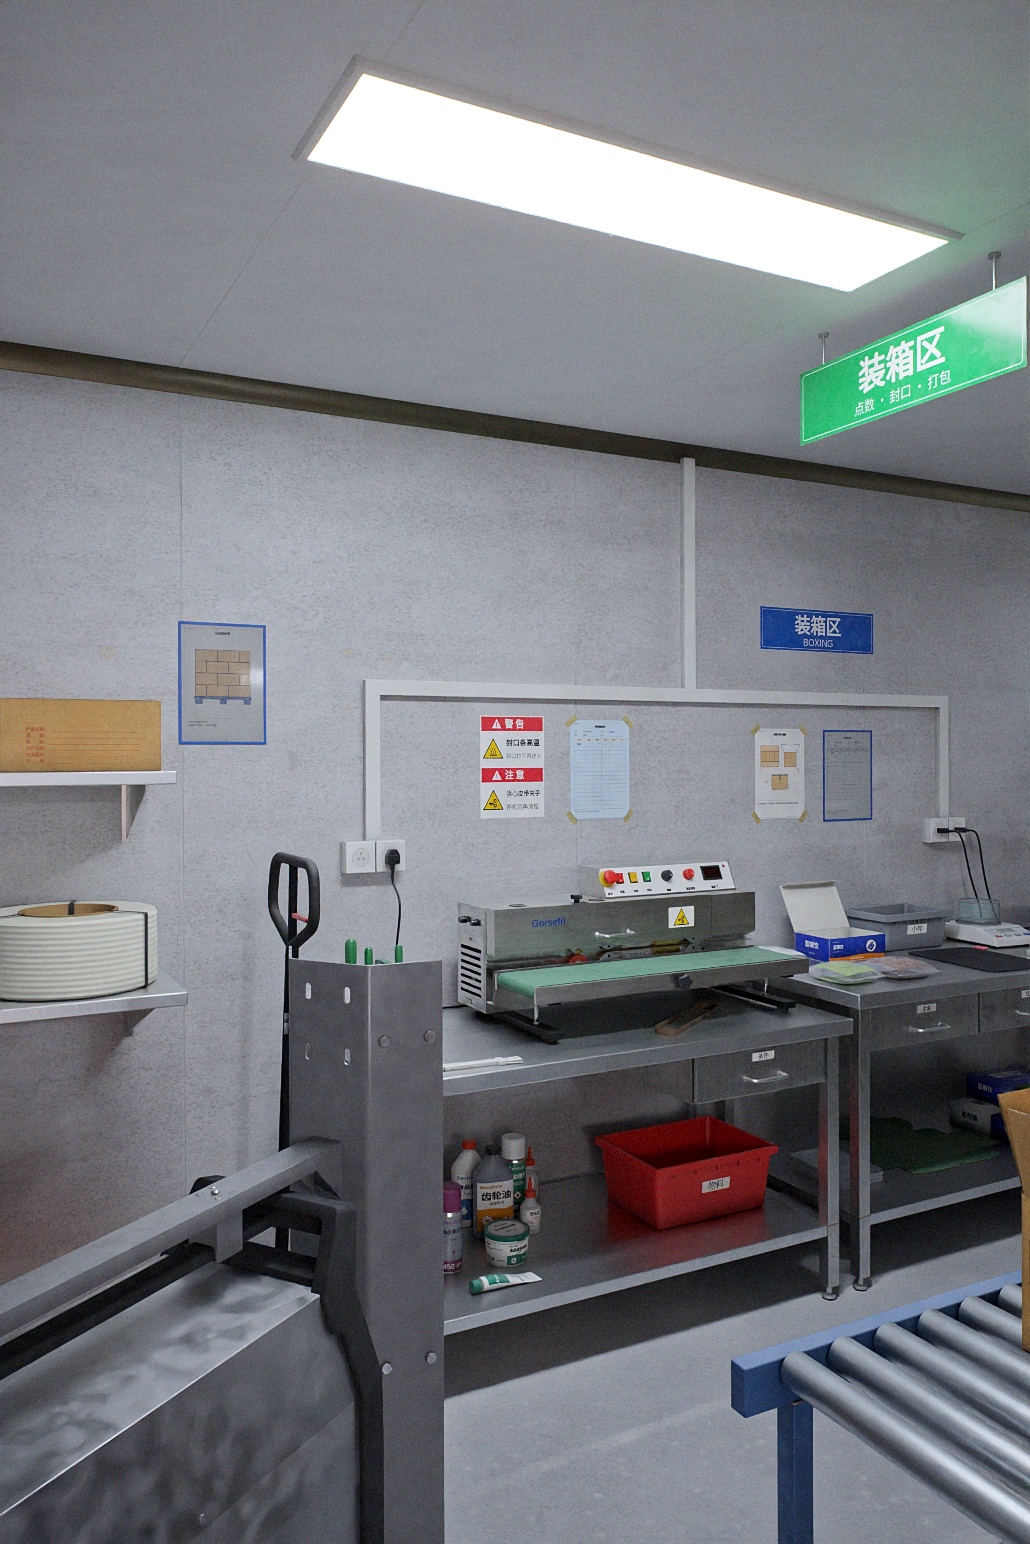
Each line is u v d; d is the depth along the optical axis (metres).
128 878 2.839
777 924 3.793
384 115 1.715
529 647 3.358
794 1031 2.901
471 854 3.273
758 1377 1.533
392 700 3.160
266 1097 3.001
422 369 2.866
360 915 3.119
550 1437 2.401
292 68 1.612
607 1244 2.881
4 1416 1.118
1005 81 1.651
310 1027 1.602
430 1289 1.597
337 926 3.089
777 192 1.951
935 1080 4.133
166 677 2.880
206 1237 1.366
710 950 3.205
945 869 4.153
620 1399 2.542
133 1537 1.078
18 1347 1.130
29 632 2.732
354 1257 1.422
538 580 3.372
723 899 3.226
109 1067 2.819
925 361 2.368
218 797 2.940
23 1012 2.340
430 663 3.213
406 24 1.518
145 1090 2.859
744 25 1.522
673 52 1.580
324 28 1.524
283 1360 1.294
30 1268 2.737
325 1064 1.590
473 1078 2.485
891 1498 2.199
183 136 1.788
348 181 1.929
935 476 3.990
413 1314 1.587
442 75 1.631
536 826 3.371
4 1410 1.129
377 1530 1.409
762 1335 2.820
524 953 2.985
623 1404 2.522
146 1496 1.100
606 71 1.623
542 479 3.377
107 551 2.813
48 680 2.752
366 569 3.124
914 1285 3.082
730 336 2.650
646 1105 3.554
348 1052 2.734
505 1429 2.430
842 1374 1.561
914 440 3.532
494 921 2.893
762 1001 3.133
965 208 2.034
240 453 2.964
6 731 2.441
